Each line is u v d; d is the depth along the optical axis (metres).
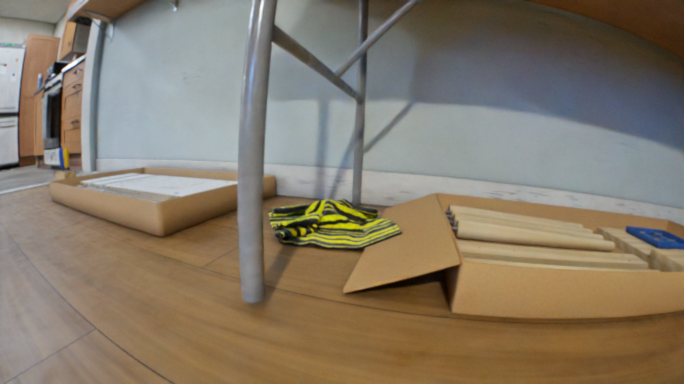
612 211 0.660
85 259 0.343
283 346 0.242
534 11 0.626
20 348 0.126
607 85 0.597
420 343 0.252
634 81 0.551
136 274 0.334
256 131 0.260
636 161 0.605
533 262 0.408
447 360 0.224
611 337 0.205
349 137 0.878
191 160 1.075
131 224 0.511
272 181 0.921
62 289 0.247
